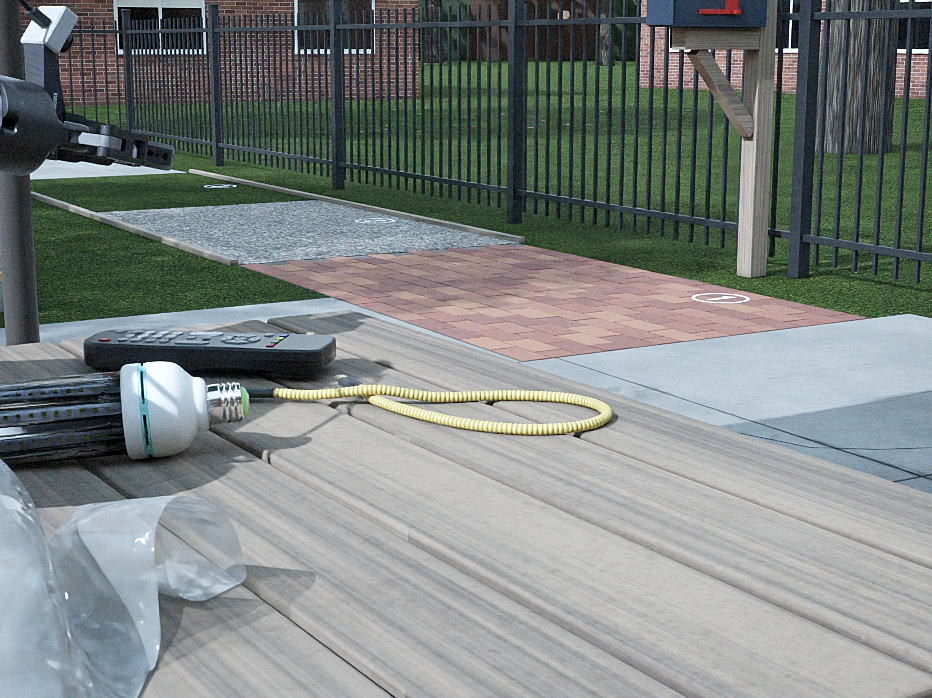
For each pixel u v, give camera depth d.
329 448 0.952
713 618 0.670
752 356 4.723
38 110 1.149
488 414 1.040
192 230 7.897
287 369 1.137
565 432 0.985
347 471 0.901
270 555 0.753
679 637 0.649
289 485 0.872
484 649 0.636
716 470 0.903
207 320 5.338
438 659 0.626
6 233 1.641
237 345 1.150
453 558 0.755
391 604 0.687
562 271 6.485
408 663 0.622
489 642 0.643
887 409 4.038
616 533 0.801
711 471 0.901
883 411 4.016
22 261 1.649
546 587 0.709
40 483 0.876
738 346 4.880
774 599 0.701
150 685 0.600
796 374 4.466
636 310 5.537
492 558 0.748
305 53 10.444
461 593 0.701
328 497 0.852
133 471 0.901
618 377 4.429
